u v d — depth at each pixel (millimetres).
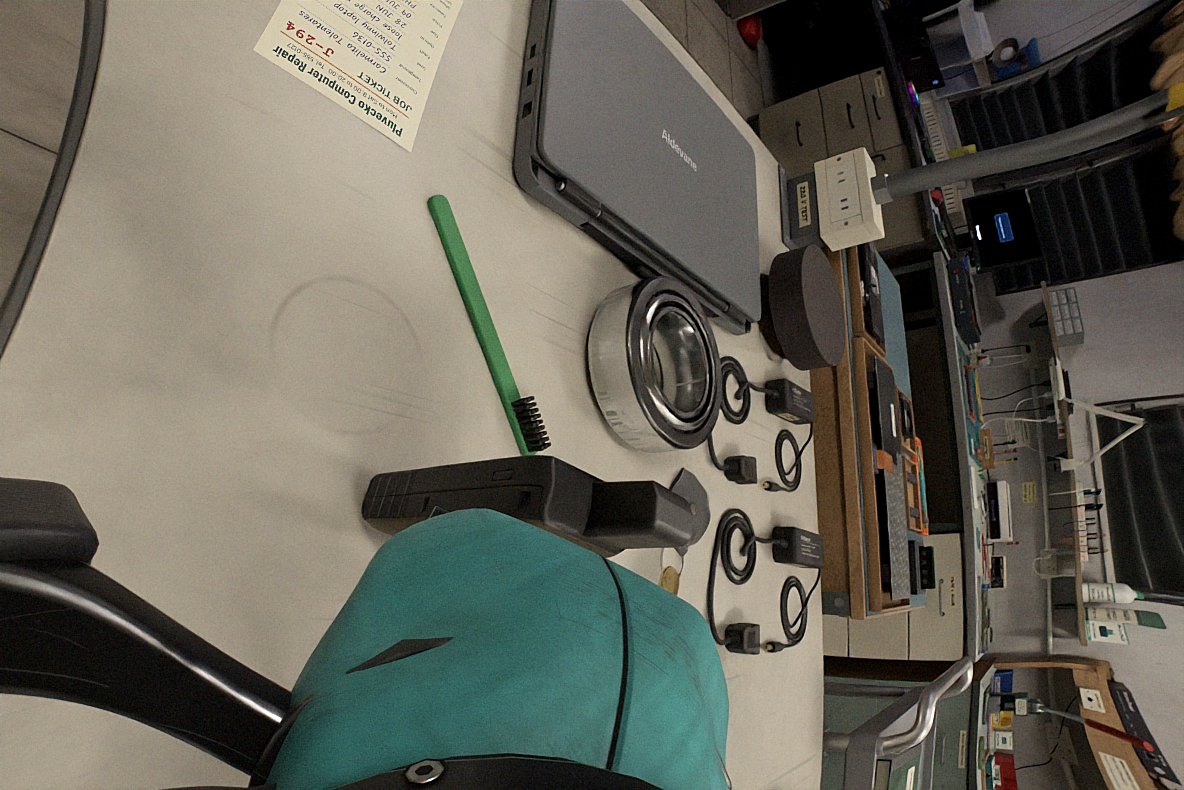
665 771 63
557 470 225
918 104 2465
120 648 65
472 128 392
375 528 280
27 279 199
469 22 401
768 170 826
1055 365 1964
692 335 502
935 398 2711
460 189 377
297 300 286
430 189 358
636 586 89
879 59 3169
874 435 871
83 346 208
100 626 65
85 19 234
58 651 64
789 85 3587
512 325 397
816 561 695
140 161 229
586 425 443
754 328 713
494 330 375
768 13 3198
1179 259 2180
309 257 293
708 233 577
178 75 244
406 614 77
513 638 69
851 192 799
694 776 65
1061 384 1948
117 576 207
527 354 404
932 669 2180
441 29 379
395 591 82
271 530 263
